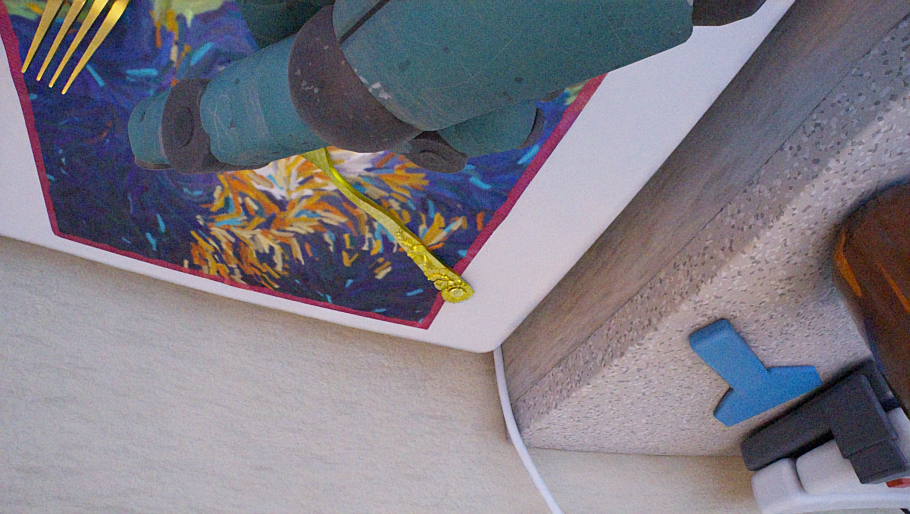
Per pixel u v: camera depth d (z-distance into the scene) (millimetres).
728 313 240
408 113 60
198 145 77
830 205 184
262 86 67
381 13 50
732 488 413
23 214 206
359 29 53
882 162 167
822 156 174
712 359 253
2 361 237
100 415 247
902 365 153
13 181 191
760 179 204
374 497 293
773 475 340
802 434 328
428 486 312
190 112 77
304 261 241
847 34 173
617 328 275
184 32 151
